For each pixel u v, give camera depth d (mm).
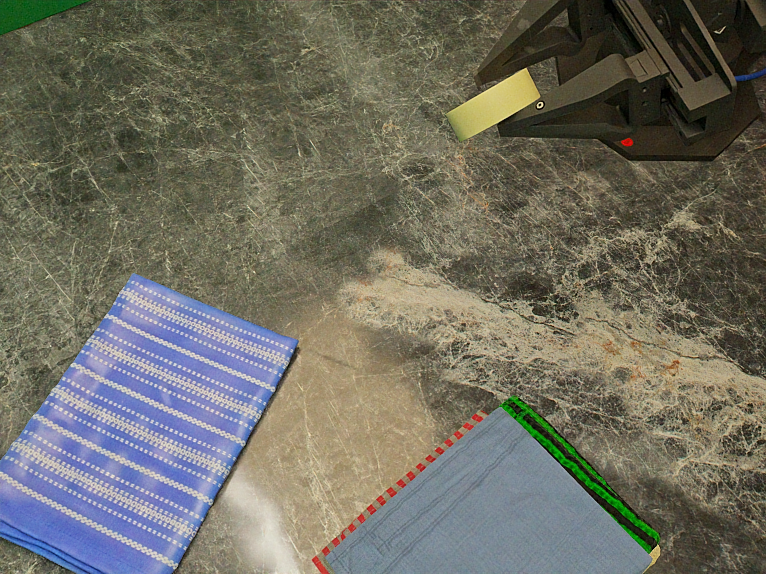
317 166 731
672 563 536
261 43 822
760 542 543
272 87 787
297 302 651
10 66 808
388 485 567
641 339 629
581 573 501
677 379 610
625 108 413
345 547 535
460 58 807
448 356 623
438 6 851
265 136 752
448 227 691
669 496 561
